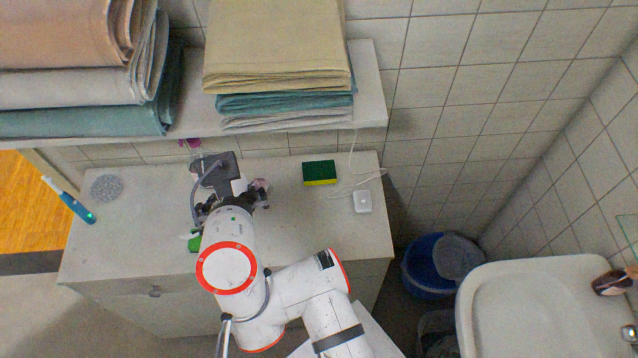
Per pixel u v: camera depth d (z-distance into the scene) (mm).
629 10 926
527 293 1193
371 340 1145
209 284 543
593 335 1033
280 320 597
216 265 537
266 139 1218
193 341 1820
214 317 1528
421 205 1677
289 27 724
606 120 1111
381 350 1131
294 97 736
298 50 692
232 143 1220
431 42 957
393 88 1078
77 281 1083
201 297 1304
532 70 1064
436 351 1798
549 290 1147
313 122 779
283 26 725
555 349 1141
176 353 1793
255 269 550
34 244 2052
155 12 794
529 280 1152
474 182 1549
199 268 533
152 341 1818
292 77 691
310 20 736
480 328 1170
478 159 1412
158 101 755
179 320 1523
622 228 913
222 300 571
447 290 1710
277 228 1165
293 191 1229
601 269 1119
